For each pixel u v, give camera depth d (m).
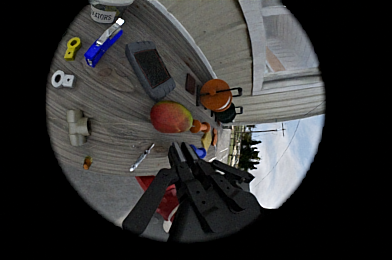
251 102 0.753
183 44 0.334
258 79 0.421
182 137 0.364
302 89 0.225
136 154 0.190
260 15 0.102
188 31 0.302
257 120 1.240
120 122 0.174
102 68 0.135
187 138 0.393
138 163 0.176
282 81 0.363
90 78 0.109
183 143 0.105
